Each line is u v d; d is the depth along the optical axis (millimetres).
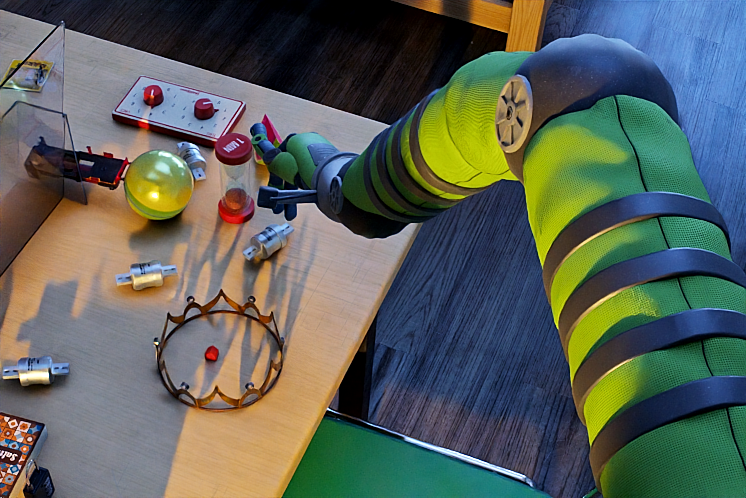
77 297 1228
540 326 2199
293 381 1168
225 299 1207
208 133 1391
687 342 507
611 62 612
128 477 1082
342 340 1207
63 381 1153
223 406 1143
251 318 1220
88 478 1079
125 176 1276
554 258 577
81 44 1524
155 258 1272
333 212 998
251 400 1150
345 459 1451
